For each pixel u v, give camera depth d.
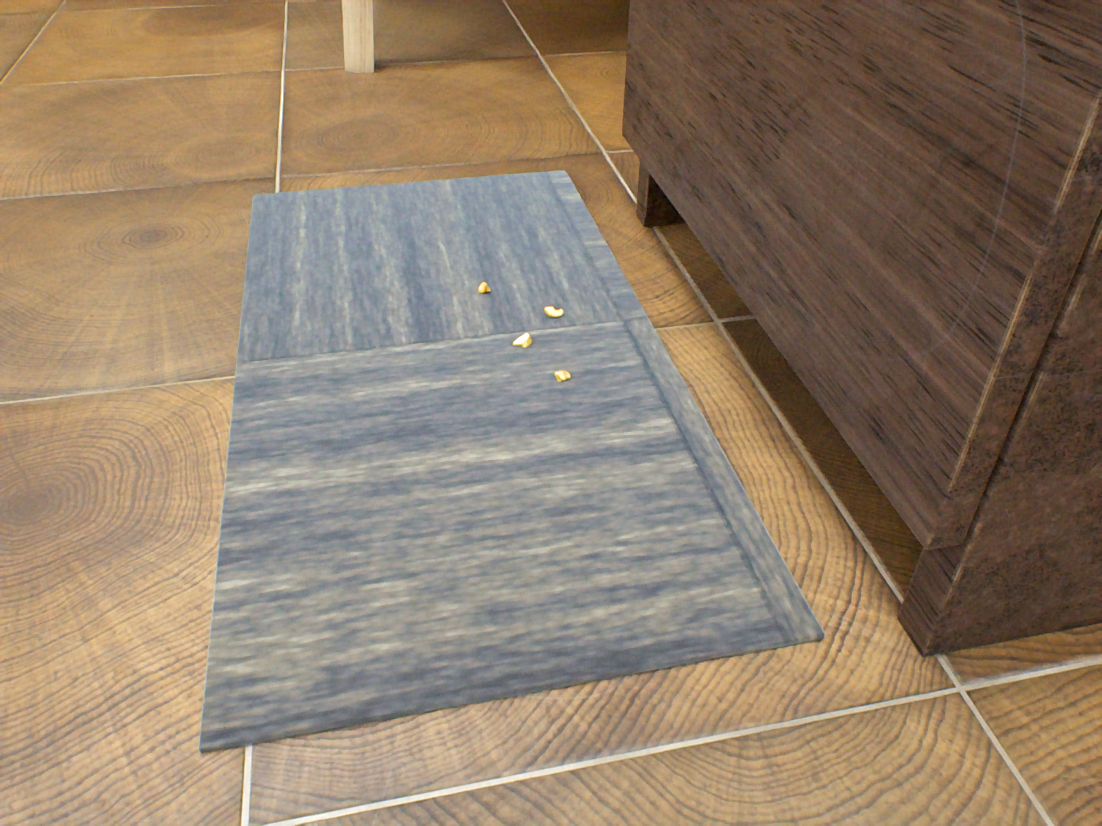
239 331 0.640
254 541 0.480
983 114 0.314
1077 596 0.427
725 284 0.706
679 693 0.414
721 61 0.529
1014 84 0.298
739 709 0.408
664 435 0.553
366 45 1.077
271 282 0.693
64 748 0.389
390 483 0.517
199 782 0.377
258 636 0.431
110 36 1.201
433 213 0.789
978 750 0.393
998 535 0.383
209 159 0.885
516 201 0.810
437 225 0.771
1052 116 0.283
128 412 0.571
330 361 0.611
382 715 0.399
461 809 0.369
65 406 0.575
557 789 0.377
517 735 0.396
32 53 1.140
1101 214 0.292
